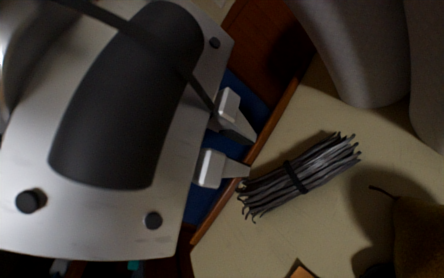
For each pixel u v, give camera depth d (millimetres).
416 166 70
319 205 143
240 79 727
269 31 336
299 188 148
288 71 458
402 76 81
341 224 111
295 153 218
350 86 135
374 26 62
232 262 190
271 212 195
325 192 145
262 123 834
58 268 560
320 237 121
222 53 56
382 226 77
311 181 142
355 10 61
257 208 184
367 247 78
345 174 134
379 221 81
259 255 165
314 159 143
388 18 51
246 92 741
